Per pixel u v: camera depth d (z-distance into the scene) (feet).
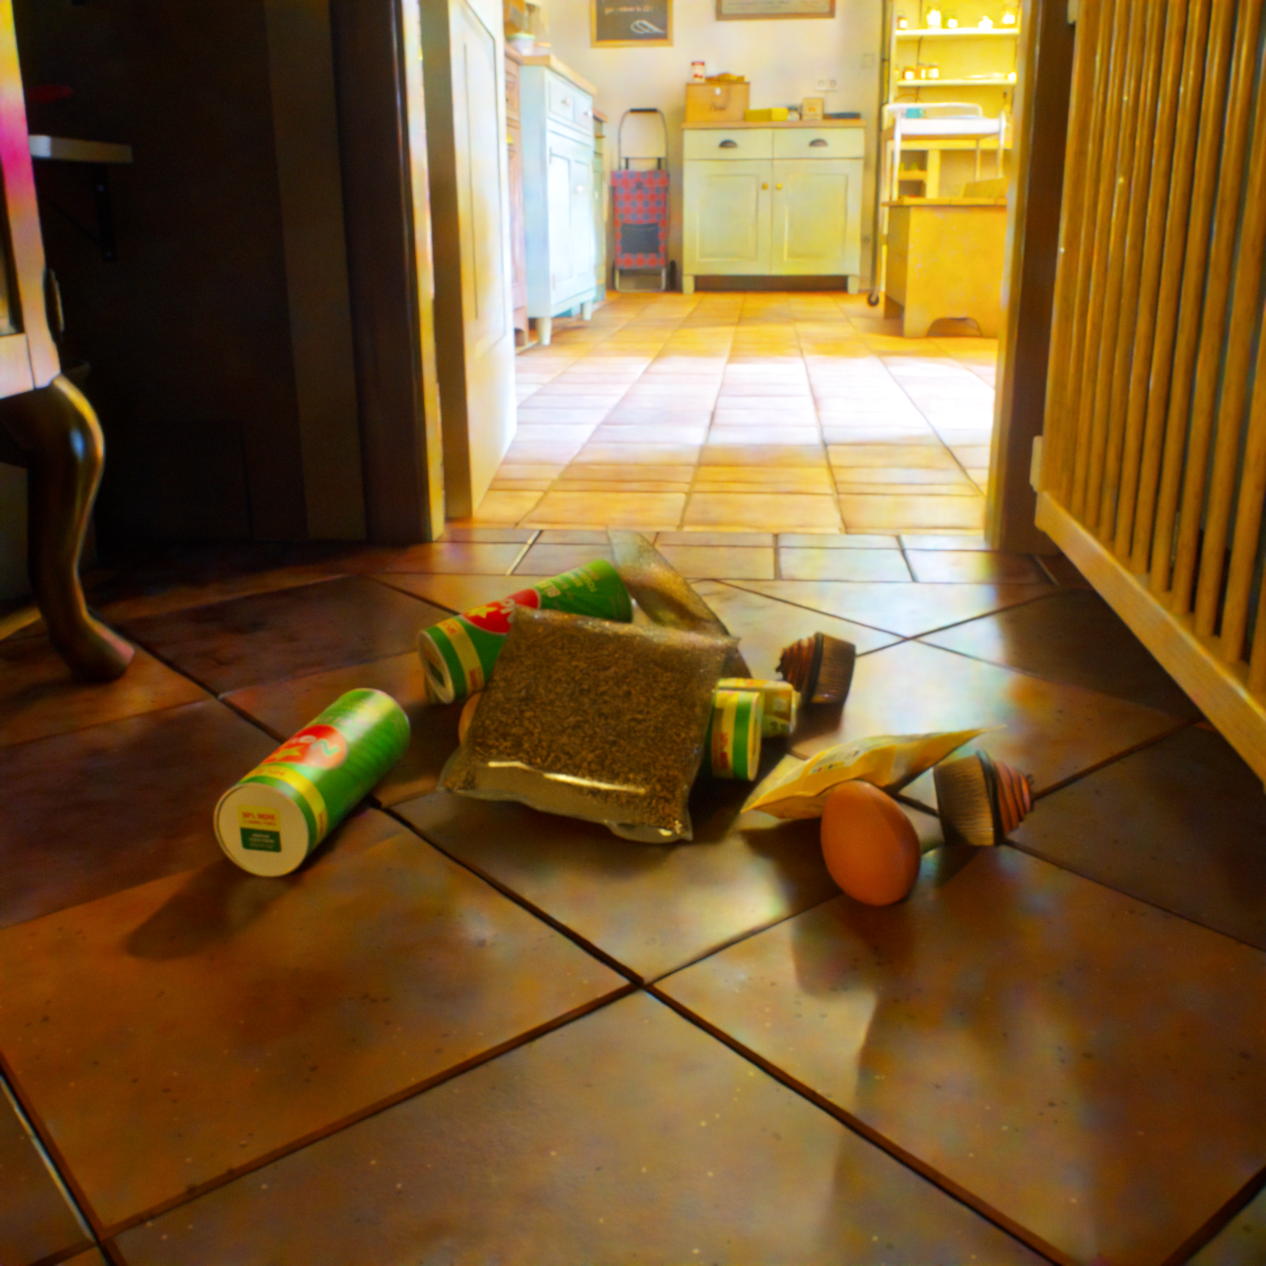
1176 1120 1.995
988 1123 1.995
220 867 2.810
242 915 2.616
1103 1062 2.136
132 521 5.658
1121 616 3.833
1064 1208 1.820
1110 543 4.144
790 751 3.404
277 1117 2.023
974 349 13.407
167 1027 2.252
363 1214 1.822
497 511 6.186
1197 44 3.347
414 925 2.574
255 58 5.065
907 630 4.369
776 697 3.388
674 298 21.962
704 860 2.828
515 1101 2.058
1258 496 2.911
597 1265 1.732
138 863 2.827
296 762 2.819
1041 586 4.872
